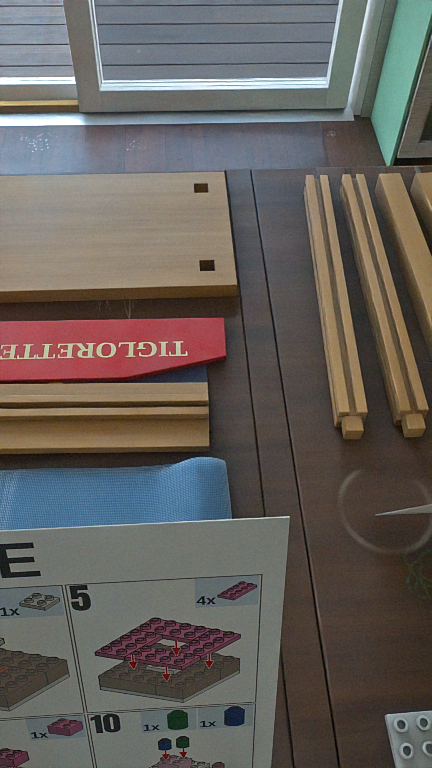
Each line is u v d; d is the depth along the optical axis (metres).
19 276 0.706
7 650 0.288
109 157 2.091
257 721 0.328
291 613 0.524
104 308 0.707
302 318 0.704
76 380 0.640
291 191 0.826
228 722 0.327
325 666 0.503
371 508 0.578
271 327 0.696
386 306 0.690
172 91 2.172
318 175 0.845
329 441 0.617
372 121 2.219
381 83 2.114
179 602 0.279
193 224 0.760
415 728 0.473
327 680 0.498
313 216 0.760
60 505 0.568
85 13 1.962
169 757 0.339
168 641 0.292
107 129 2.177
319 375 0.661
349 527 0.568
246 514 0.572
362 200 0.781
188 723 0.325
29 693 0.305
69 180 0.800
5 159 2.073
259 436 0.618
